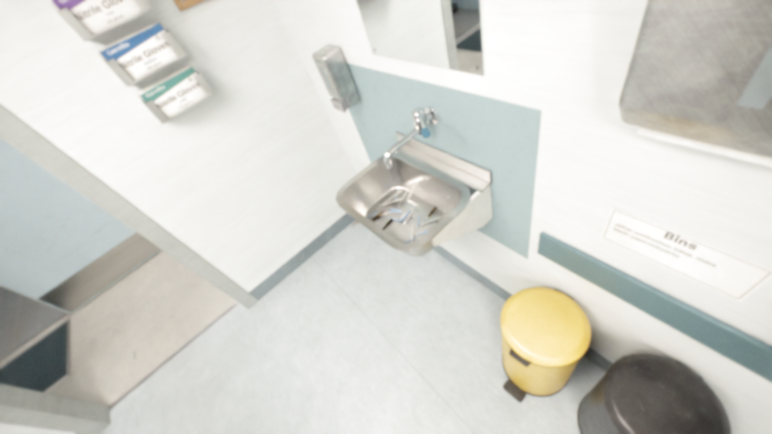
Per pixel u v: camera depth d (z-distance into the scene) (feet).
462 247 5.367
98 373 6.831
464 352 5.102
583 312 3.560
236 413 5.461
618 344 3.793
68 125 3.801
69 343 7.655
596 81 2.010
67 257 7.686
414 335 5.502
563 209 2.984
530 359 3.399
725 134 1.377
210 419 5.516
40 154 3.744
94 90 3.809
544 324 3.498
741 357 2.508
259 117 5.196
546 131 2.546
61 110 3.706
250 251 6.249
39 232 7.140
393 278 6.366
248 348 6.228
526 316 3.611
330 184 6.773
